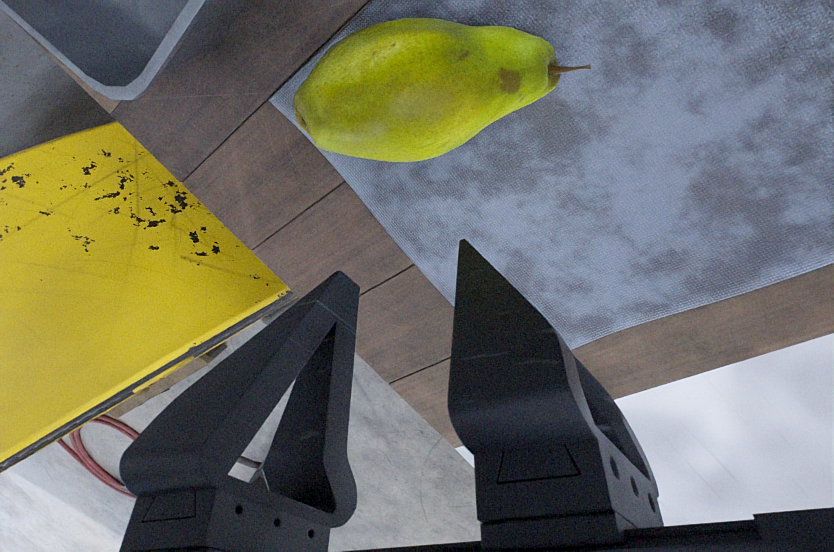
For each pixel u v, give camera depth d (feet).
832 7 0.681
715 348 0.922
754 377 1.152
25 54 3.083
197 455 0.403
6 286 2.110
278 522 0.447
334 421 0.529
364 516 6.498
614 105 0.820
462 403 0.345
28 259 2.144
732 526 0.286
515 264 0.989
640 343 0.968
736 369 1.159
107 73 0.974
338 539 6.895
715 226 0.837
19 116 3.586
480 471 0.340
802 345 1.089
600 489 0.307
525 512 0.315
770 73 0.733
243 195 1.163
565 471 0.321
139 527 0.412
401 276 1.099
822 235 0.788
